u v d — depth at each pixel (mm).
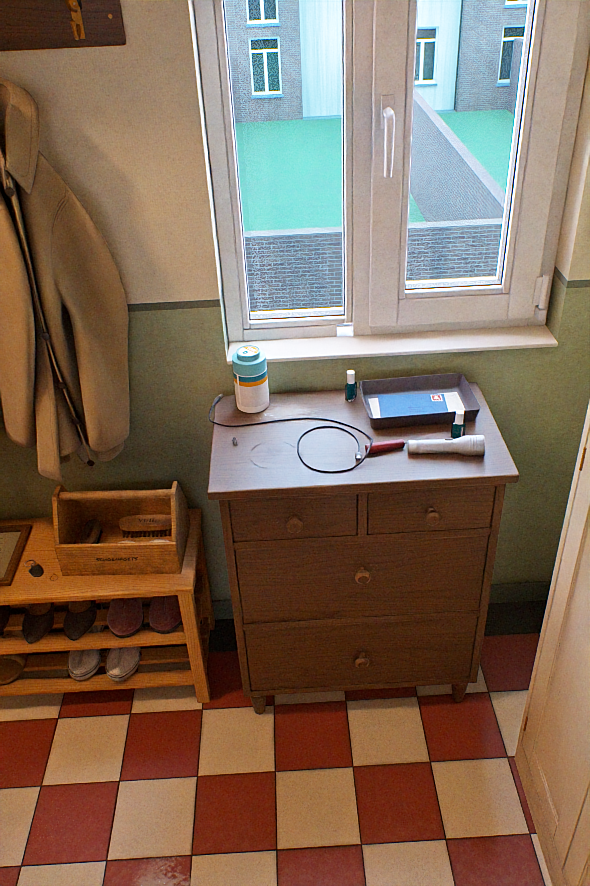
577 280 1804
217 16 1542
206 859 1789
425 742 2016
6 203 1586
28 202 1516
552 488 2166
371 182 1725
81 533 2040
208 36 1559
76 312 1655
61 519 1898
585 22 1574
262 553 1733
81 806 1907
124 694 2177
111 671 2088
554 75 1610
